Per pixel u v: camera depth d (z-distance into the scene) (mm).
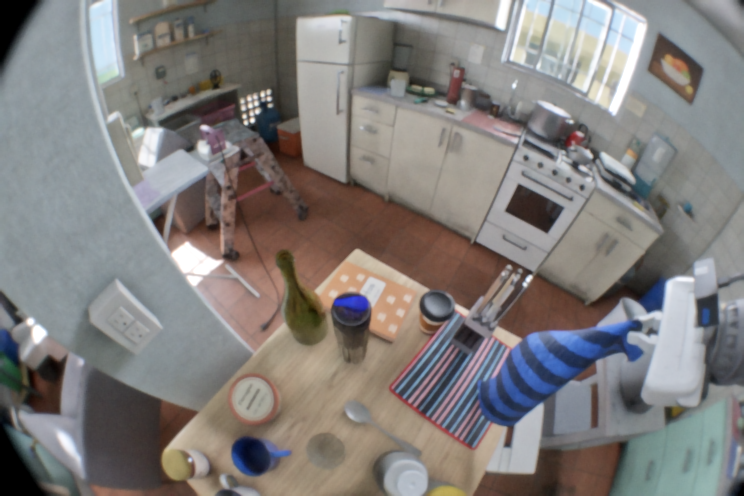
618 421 443
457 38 1459
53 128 72
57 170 95
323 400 474
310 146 2140
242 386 412
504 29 1246
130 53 949
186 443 327
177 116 1756
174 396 365
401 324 616
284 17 1950
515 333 1415
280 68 2460
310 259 1645
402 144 1686
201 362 426
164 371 330
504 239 1655
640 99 965
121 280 221
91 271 171
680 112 784
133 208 213
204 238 1644
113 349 217
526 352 422
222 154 842
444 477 375
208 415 391
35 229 79
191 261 1487
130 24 762
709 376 90
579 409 798
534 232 1531
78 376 399
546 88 1361
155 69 1271
